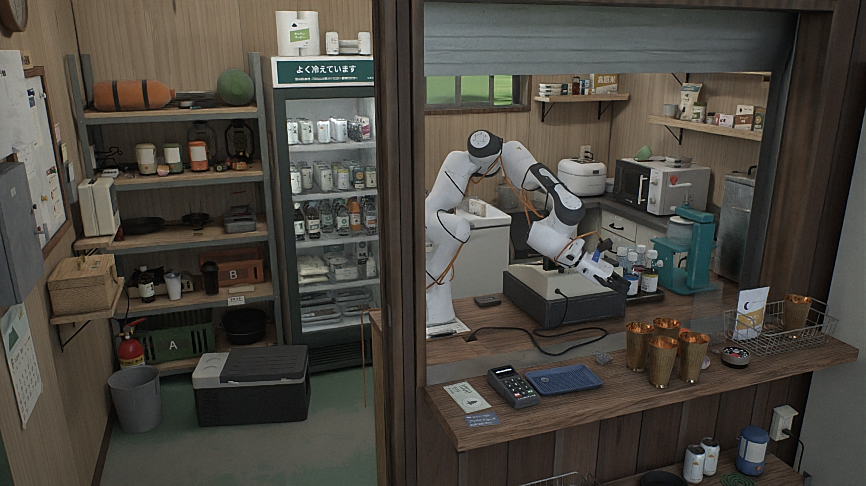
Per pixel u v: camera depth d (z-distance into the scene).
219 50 3.560
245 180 3.373
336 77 3.176
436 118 4.113
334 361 3.670
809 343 2.042
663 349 1.736
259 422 3.186
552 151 4.474
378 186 1.644
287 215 3.288
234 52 3.590
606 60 1.903
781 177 2.173
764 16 2.022
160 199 3.681
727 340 2.078
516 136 4.345
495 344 2.062
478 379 1.840
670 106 3.725
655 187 3.587
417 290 1.709
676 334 1.874
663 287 2.548
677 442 2.255
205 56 3.545
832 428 2.247
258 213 3.874
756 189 2.288
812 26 1.998
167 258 3.789
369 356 3.729
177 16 3.440
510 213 4.127
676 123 3.636
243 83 3.281
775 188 2.202
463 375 1.863
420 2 1.492
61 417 2.292
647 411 2.155
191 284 3.580
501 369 1.806
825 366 1.975
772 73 2.162
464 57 1.750
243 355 3.290
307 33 3.314
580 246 1.934
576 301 2.183
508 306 2.366
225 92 3.278
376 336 2.241
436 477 1.934
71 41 3.170
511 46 1.778
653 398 1.753
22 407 1.877
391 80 1.522
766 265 2.274
